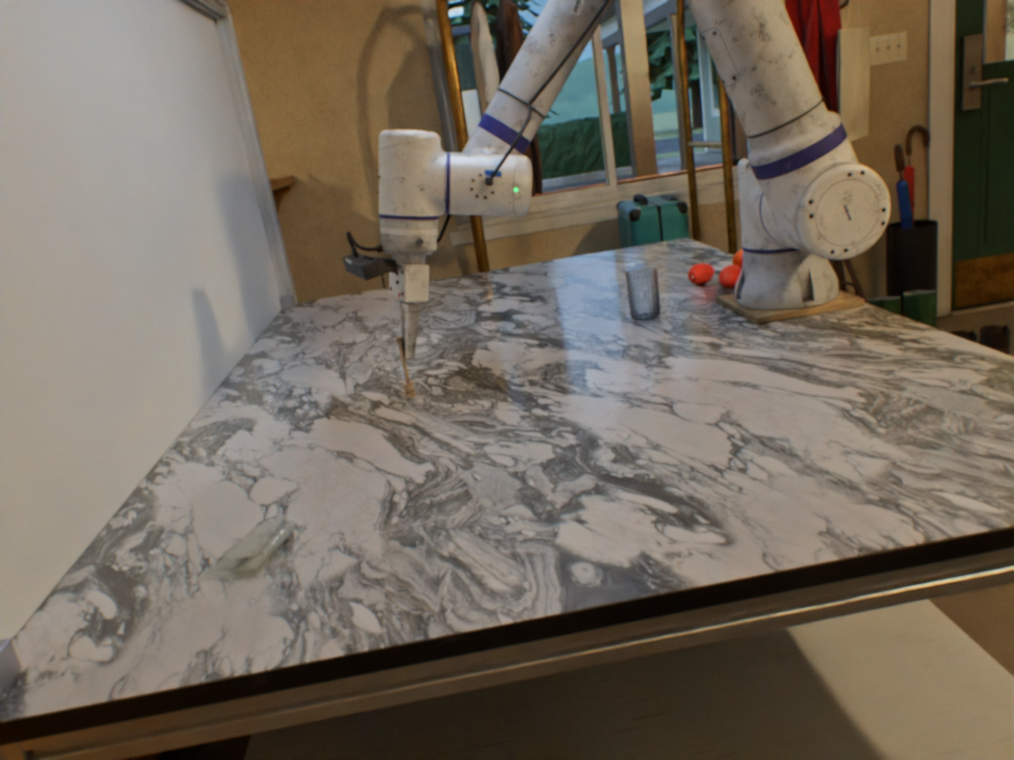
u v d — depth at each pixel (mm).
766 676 1280
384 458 1153
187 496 1127
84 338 1106
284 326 2182
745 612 774
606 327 1665
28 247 998
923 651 1281
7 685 745
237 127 2273
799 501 857
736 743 1158
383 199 1301
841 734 1145
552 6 1373
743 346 1403
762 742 1152
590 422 1167
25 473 904
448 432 1215
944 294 3666
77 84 1231
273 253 2421
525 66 1388
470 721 1283
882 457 925
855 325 1422
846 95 2918
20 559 866
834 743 1131
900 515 801
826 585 763
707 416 1122
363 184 3323
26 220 1005
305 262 3394
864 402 1087
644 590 743
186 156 1733
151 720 726
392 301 2294
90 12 1334
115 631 813
